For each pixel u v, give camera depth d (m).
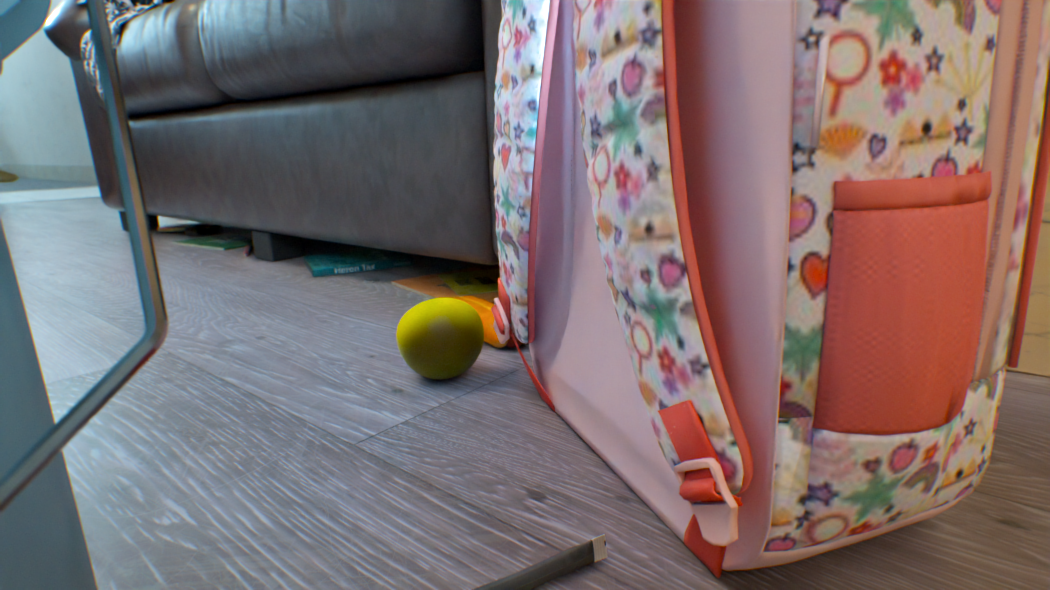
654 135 0.230
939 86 0.218
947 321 0.219
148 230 0.157
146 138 1.313
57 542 0.212
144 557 0.318
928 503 0.266
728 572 0.293
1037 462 0.381
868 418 0.228
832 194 0.215
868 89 0.209
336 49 0.748
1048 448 0.397
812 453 0.240
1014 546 0.306
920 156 0.221
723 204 0.241
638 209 0.241
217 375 0.570
